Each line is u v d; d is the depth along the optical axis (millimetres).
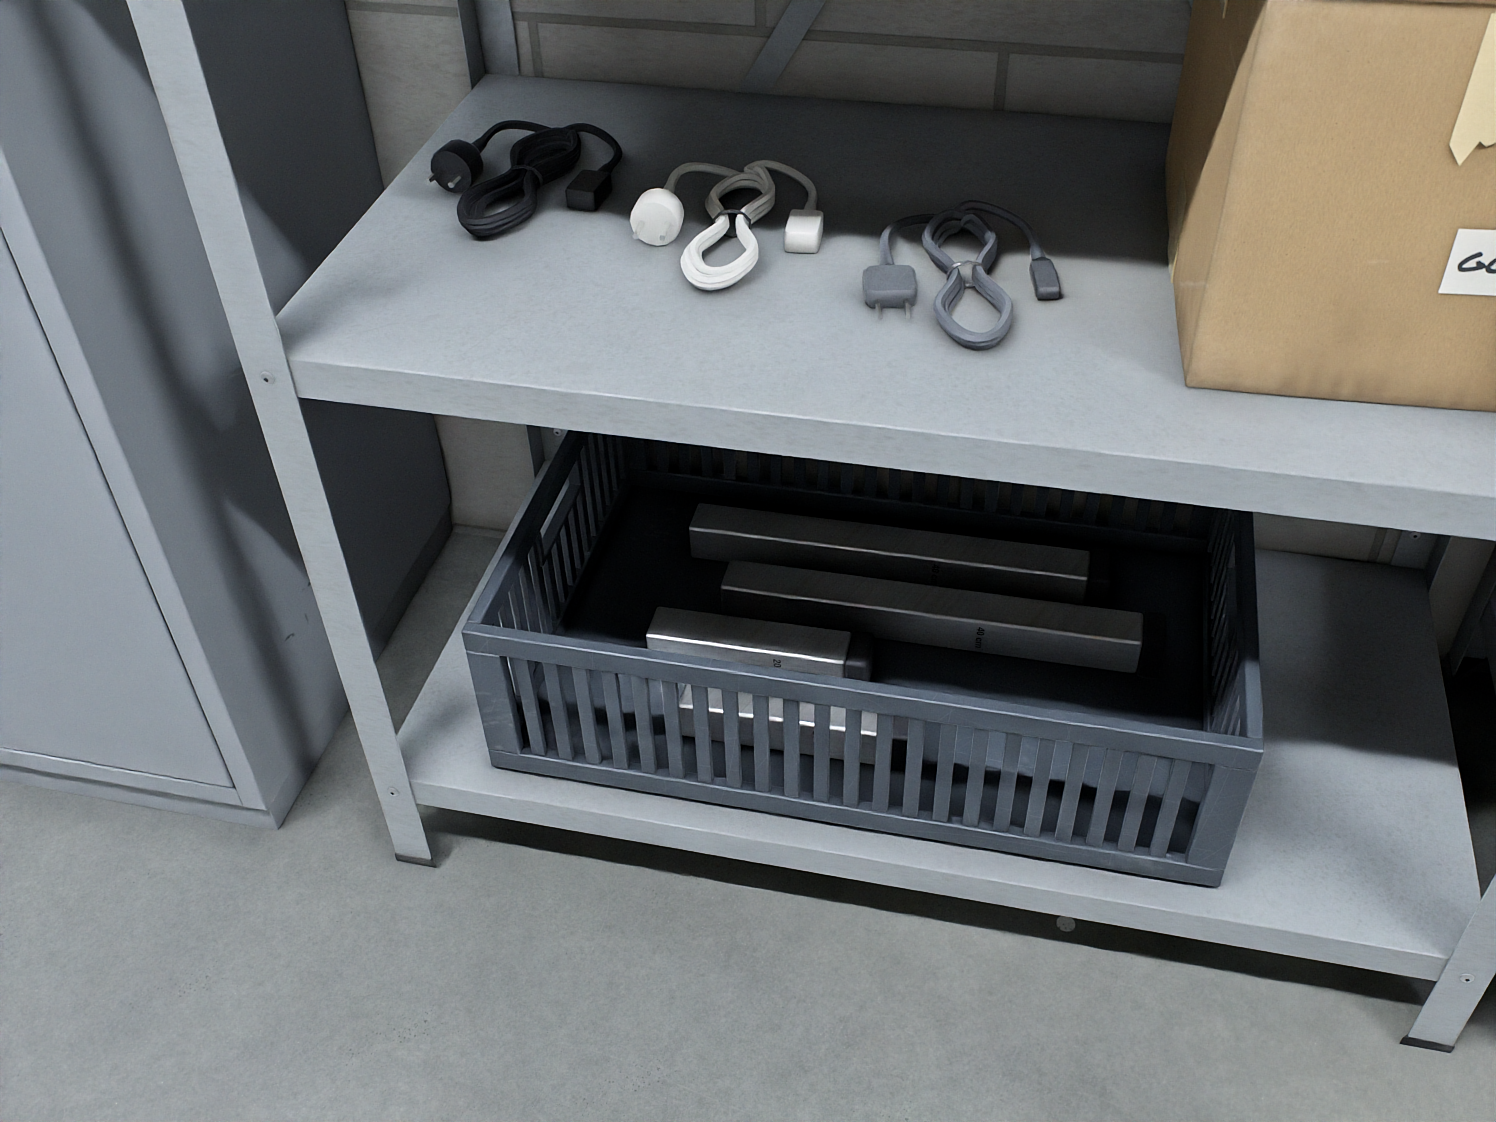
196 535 1129
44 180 909
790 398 883
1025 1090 1124
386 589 1484
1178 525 1419
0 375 999
